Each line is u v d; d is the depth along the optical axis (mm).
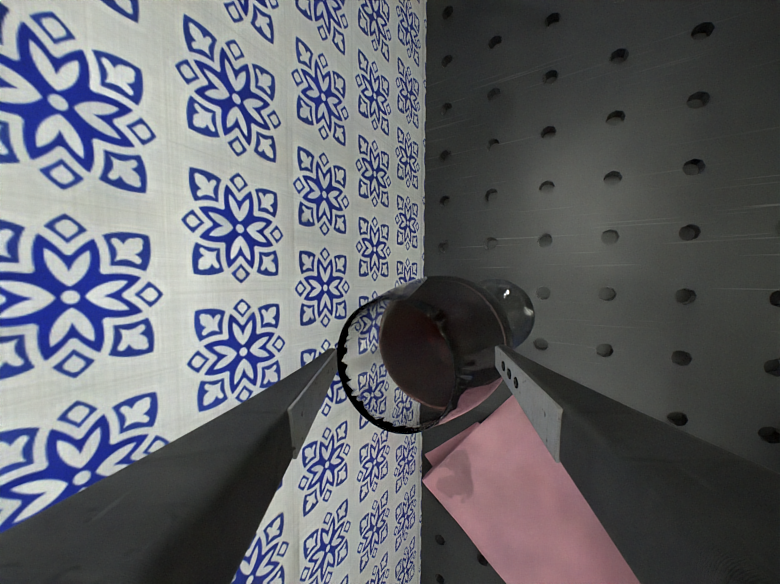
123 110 115
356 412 252
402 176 306
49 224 100
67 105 102
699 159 234
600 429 71
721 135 227
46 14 98
